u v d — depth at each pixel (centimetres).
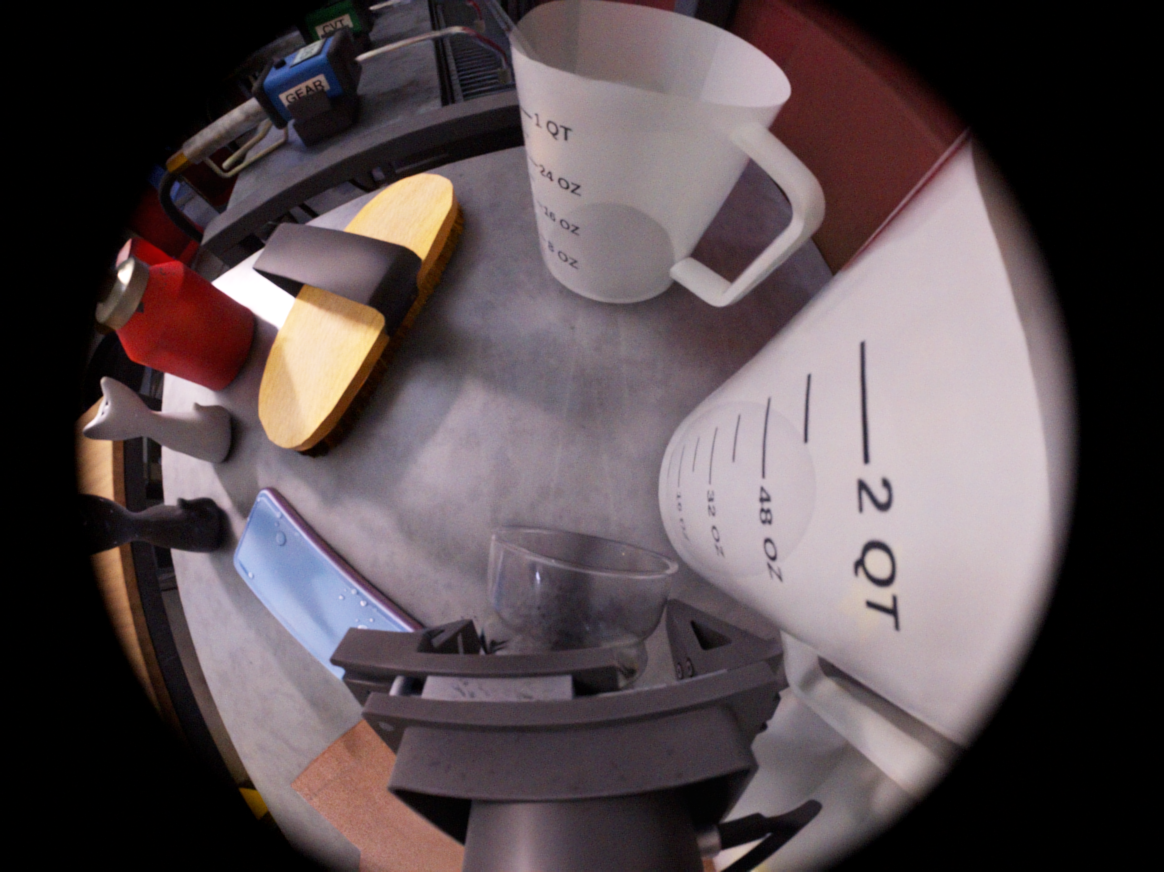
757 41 17.1
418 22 34.9
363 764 15.5
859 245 20.5
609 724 6.4
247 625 17.2
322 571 17.5
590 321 21.7
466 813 7.1
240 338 19.2
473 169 23.7
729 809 5.7
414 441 20.1
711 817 6.6
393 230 19.1
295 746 15.6
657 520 20.0
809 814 5.1
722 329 22.1
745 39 18.0
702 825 5.6
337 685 17.1
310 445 17.7
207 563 17.7
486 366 21.0
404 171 111.7
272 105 20.2
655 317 22.0
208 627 16.7
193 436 15.6
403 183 19.8
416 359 20.9
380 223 19.2
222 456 18.4
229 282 21.6
